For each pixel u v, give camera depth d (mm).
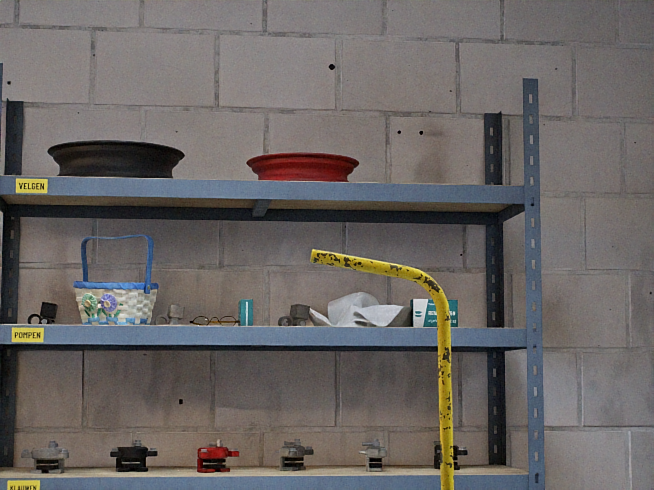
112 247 3379
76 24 3432
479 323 3468
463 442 3428
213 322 3081
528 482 3031
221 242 3418
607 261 3527
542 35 3577
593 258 3524
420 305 3169
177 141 3429
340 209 3440
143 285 3174
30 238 3357
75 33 3429
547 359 3478
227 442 3357
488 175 3509
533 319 3071
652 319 3524
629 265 3534
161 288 3381
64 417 3316
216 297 3395
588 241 3527
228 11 3483
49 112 3398
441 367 585
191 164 3426
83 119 3406
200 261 3400
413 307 3165
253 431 3373
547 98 3559
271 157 3142
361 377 3415
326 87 3491
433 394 3433
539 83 3562
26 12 3420
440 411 584
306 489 2970
